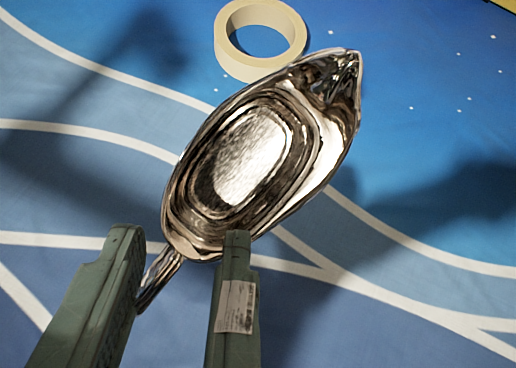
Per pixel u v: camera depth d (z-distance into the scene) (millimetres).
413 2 465
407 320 307
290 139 212
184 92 384
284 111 203
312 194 157
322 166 158
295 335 295
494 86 419
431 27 450
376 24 446
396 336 301
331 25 440
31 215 317
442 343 302
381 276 320
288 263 318
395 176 363
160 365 278
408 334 303
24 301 290
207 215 219
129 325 140
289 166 211
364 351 294
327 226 335
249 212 215
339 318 303
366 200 350
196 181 216
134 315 145
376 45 432
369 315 306
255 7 412
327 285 313
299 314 301
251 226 196
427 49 435
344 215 341
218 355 108
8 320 284
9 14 403
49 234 312
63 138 350
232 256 139
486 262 334
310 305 305
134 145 353
